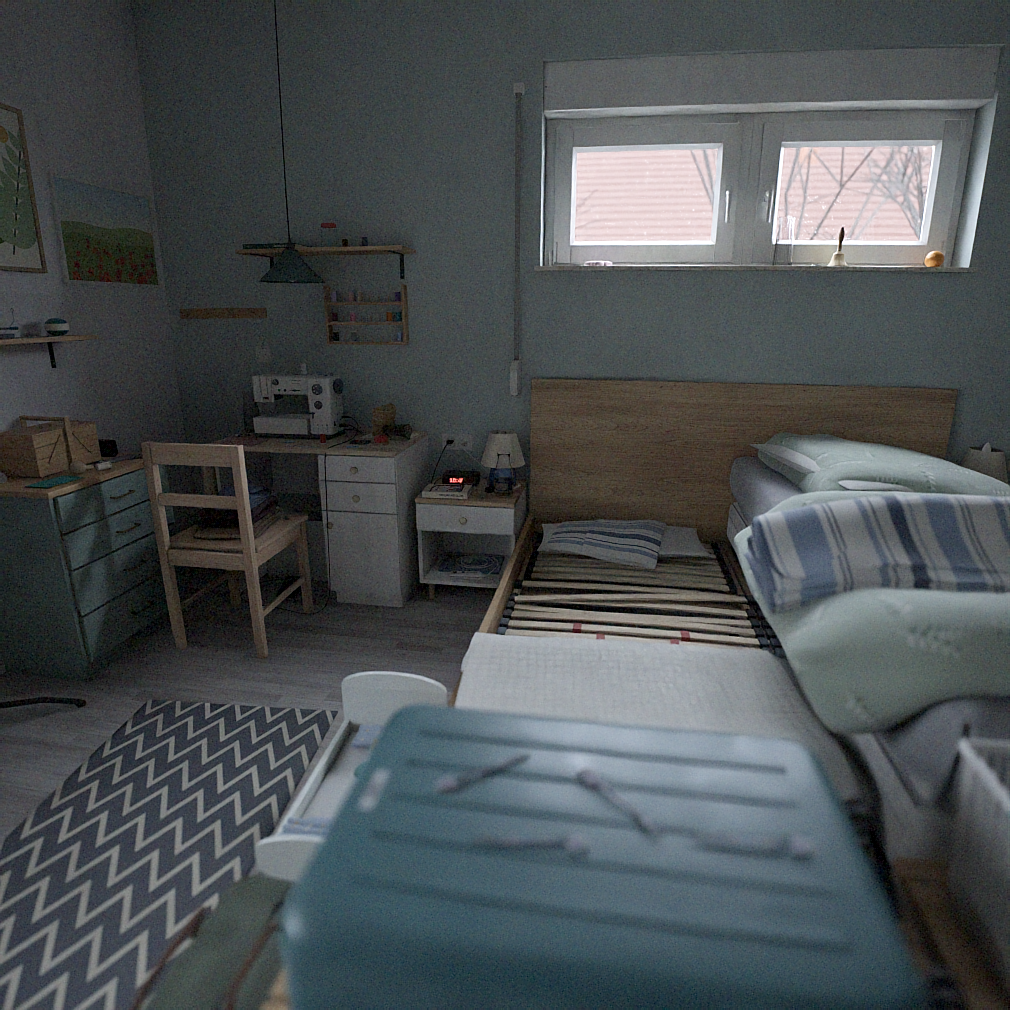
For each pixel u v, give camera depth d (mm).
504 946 610
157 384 3129
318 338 3088
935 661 1043
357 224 2902
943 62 2377
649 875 690
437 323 2972
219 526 2501
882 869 939
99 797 1738
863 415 2739
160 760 1893
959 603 1115
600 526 2789
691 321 2785
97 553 2295
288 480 3297
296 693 2250
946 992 601
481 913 645
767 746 900
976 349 2624
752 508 2467
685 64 2528
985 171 2437
